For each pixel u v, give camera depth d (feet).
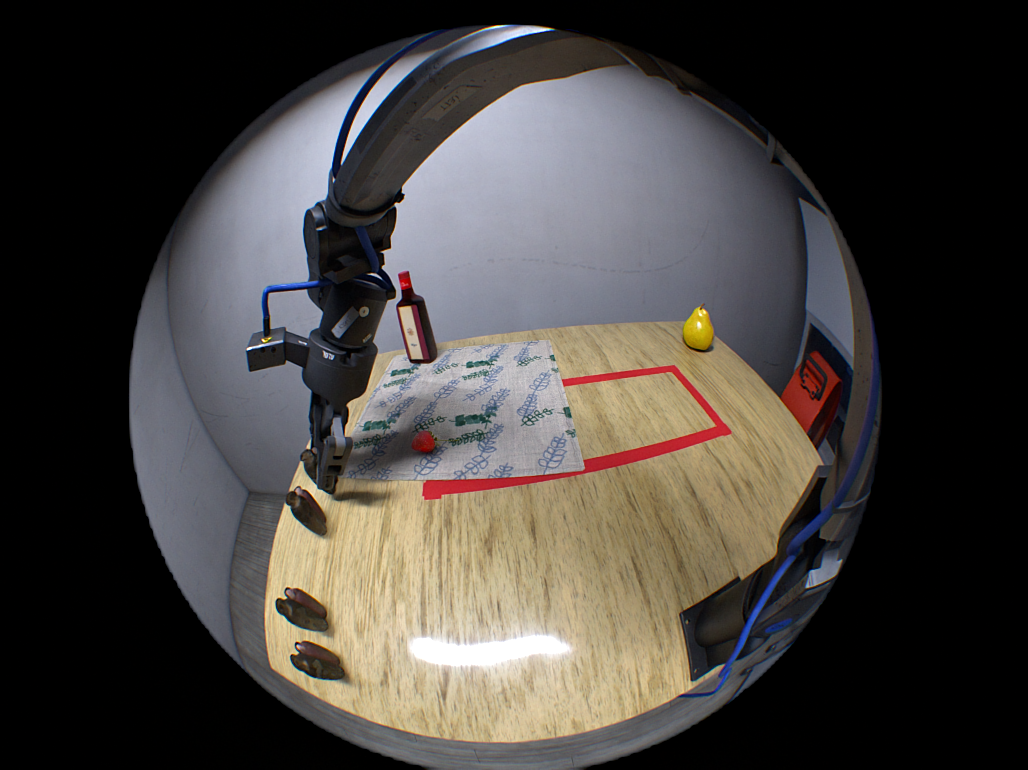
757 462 0.852
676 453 1.003
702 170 1.593
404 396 1.486
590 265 2.401
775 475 0.760
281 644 0.353
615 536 0.783
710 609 0.415
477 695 0.390
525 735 0.231
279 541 0.764
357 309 0.685
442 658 0.499
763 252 2.150
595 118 1.385
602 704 0.306
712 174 1.589
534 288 2.504
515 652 0.518
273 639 0.351
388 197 0.471
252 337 0.568
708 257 2.320
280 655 0.294
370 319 0.734
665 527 0.766
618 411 1.243
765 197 1.498
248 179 0.941
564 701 0.348
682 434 1.077
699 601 0.499
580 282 2.501
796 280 2.322
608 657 0.456
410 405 1.418
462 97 0.192
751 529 0.630
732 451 0.941
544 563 0.747
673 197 1.910
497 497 0.960
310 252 0.547
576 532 0.819
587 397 1.344
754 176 1.311
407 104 0.177
